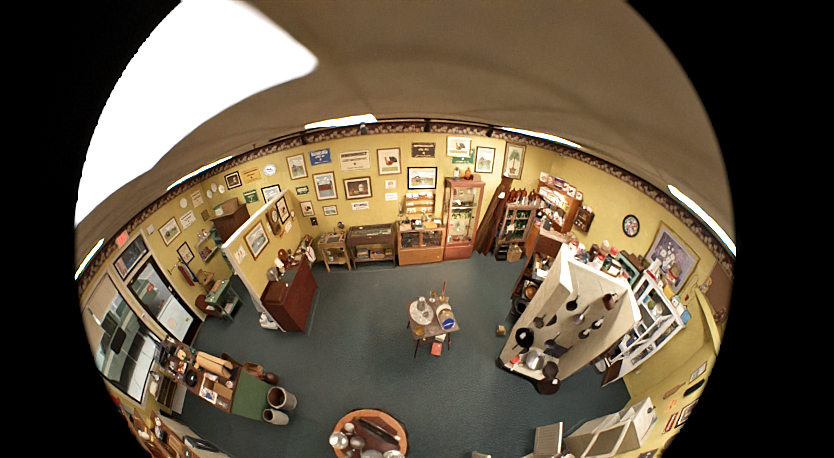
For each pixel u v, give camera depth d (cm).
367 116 124.8
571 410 129.1
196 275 250.2
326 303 335.1
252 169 285.1
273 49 8.4
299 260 302.7
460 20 8.6
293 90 27.3
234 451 72.1
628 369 102.9
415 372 231.1
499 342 257.9
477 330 281.8
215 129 28.8
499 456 111.8
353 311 322.2
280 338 262.5
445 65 22.8
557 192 330.7
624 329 82.7
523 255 418.9
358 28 10.3
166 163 24.3
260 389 151.0
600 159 199.7
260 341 249.7
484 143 314.4
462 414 173.6
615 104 11.4
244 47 5.6
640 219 135.7
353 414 139.4
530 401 166.7
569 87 16.2
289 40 7.9
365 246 432.4
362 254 402.5
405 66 24.2
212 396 87.2
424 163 333.4
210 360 107.2
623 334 83.5
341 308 326.9
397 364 242.2
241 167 275.8
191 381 85.7
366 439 117.1
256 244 225.7
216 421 98.1
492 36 10.4
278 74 15.0
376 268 417.0
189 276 219.1
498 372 216.5
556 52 8.5
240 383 122.1
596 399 121.1
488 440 135.6
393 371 233.0
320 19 7.1
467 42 13.2
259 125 55.1
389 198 369.3
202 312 253.2
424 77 31.4
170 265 176.3
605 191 206.9
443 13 7.8
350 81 29.9
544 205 394.2
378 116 150.3
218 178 272.1
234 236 178.8
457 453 128.0
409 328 293.8
